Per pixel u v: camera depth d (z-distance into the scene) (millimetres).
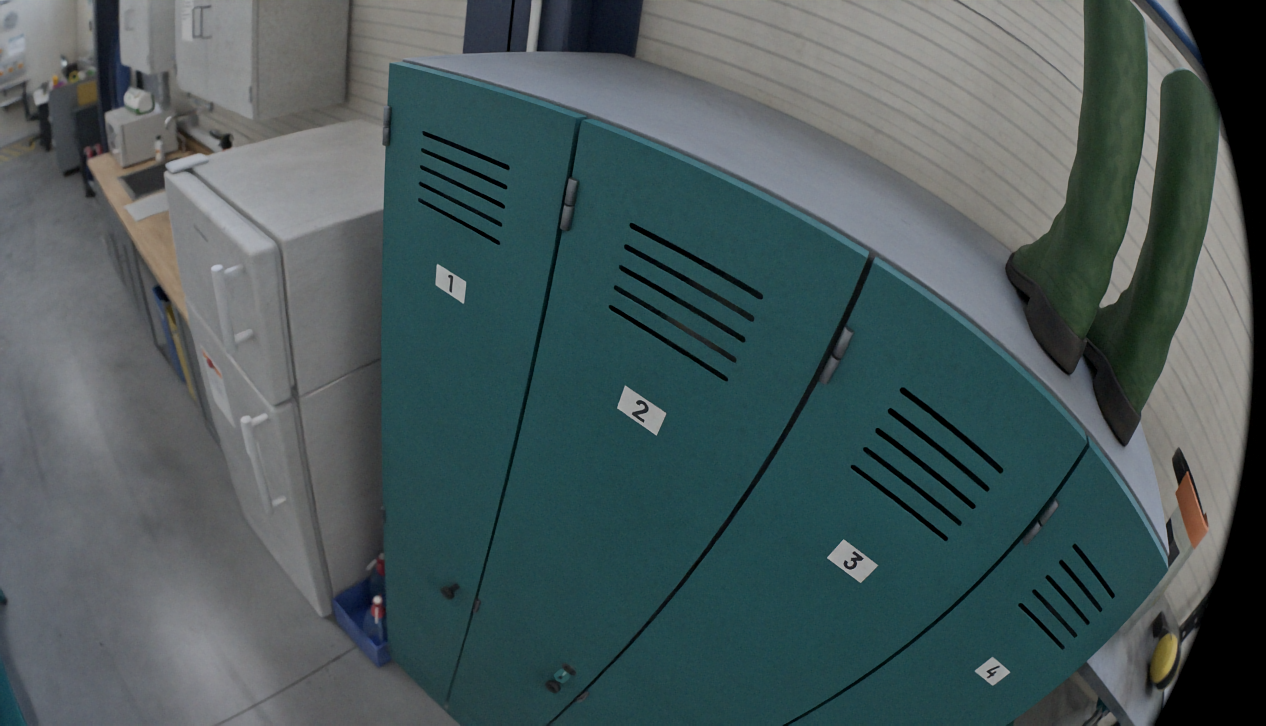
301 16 1398
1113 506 121
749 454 446
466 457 799
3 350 2719
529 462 694
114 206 2295
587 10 942
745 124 558
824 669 422
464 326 690
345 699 1572
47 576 1693
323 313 1109
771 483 435
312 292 1063
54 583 1679
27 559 1723
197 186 1145
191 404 2589
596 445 594
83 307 3132
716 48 814
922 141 585
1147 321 110
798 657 450
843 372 352
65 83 4494
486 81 541
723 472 475
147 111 2653
